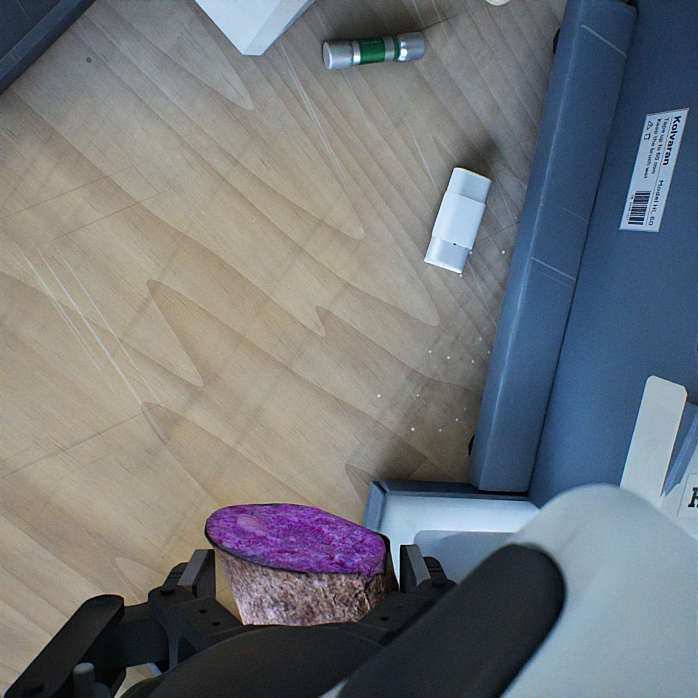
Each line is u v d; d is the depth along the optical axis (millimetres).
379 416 411
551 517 77
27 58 301
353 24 356
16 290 336
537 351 399
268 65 348
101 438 365
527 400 405
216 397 379
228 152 352
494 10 377
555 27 389
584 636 59
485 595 74
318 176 368
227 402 381
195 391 374
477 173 395
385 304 396
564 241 388
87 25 320
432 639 75
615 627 60
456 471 437
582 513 73
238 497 396
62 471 363
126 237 346
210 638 169
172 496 384
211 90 342
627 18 369
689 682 60
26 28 309
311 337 387
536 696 58
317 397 397
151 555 388
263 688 114
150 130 338
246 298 371
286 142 359
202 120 344
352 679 78
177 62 335
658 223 341
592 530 69
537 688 58
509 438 407
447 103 381
